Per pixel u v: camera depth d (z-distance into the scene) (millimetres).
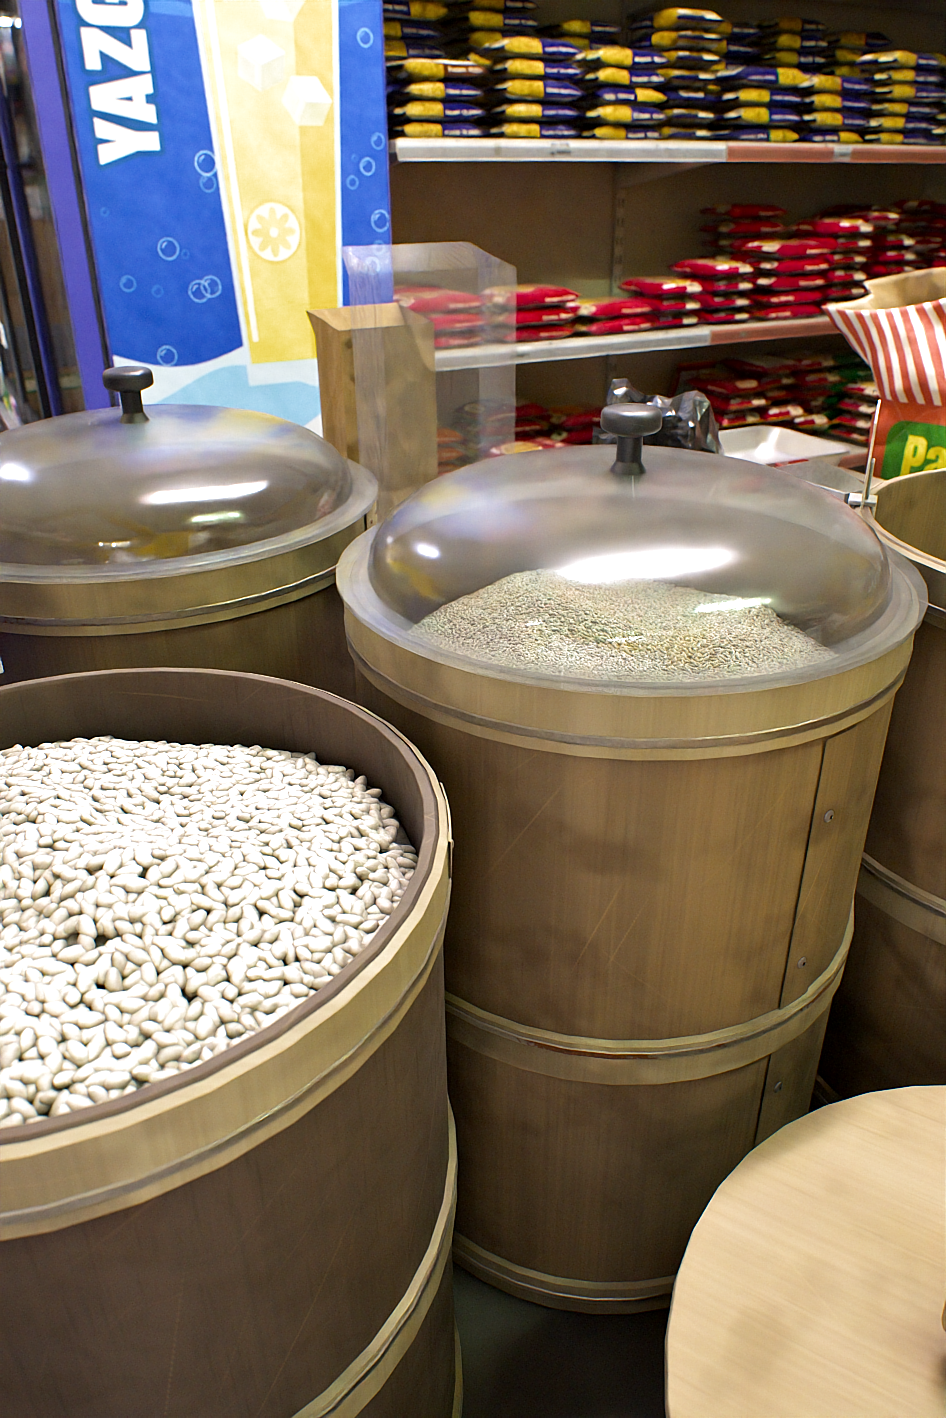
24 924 442
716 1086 652
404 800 542
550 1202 700
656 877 564
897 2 2893
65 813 496
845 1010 848
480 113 2147
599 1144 665
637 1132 658
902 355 1252
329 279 2092
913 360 1241
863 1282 490
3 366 3371
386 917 469
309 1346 438
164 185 1877
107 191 1837
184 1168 347
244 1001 415
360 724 571
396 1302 492
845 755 569
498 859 585
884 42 2767
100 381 1962
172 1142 340
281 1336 422
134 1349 380
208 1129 346
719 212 2802
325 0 1879
